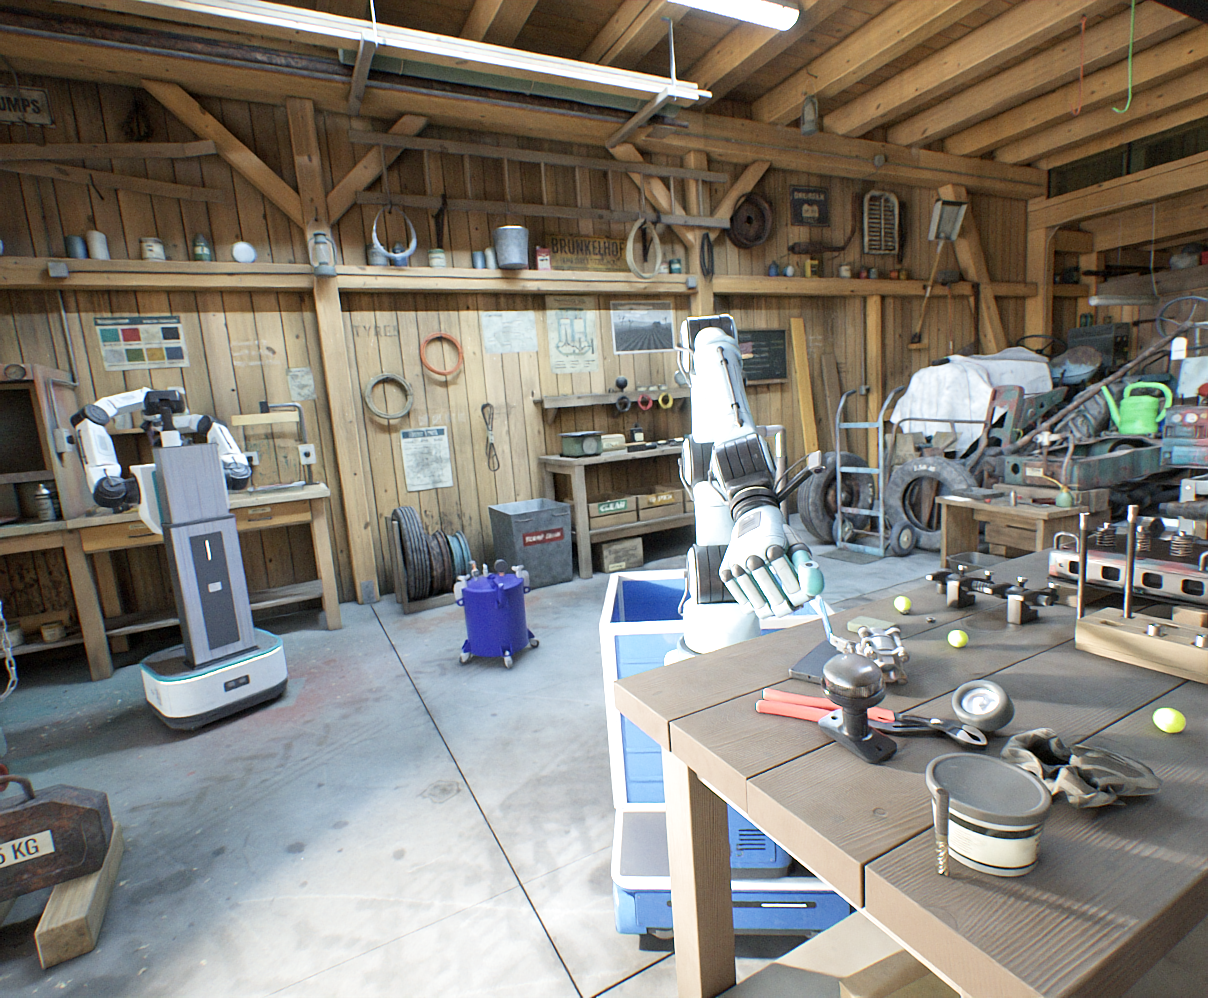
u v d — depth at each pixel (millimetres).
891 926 519
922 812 597
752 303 5615
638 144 4818
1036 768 608
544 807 1901
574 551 5047
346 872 1692
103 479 2492
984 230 6992
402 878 1653
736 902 1320
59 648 3593
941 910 485
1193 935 992
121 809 2069
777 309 5754
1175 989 909
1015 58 4976
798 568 689
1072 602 1079
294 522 3569
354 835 1842
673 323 5258
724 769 707
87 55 2987
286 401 3998
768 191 5573
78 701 2979
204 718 2543
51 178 3375
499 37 3750
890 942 1023
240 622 2694
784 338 5819
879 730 734
